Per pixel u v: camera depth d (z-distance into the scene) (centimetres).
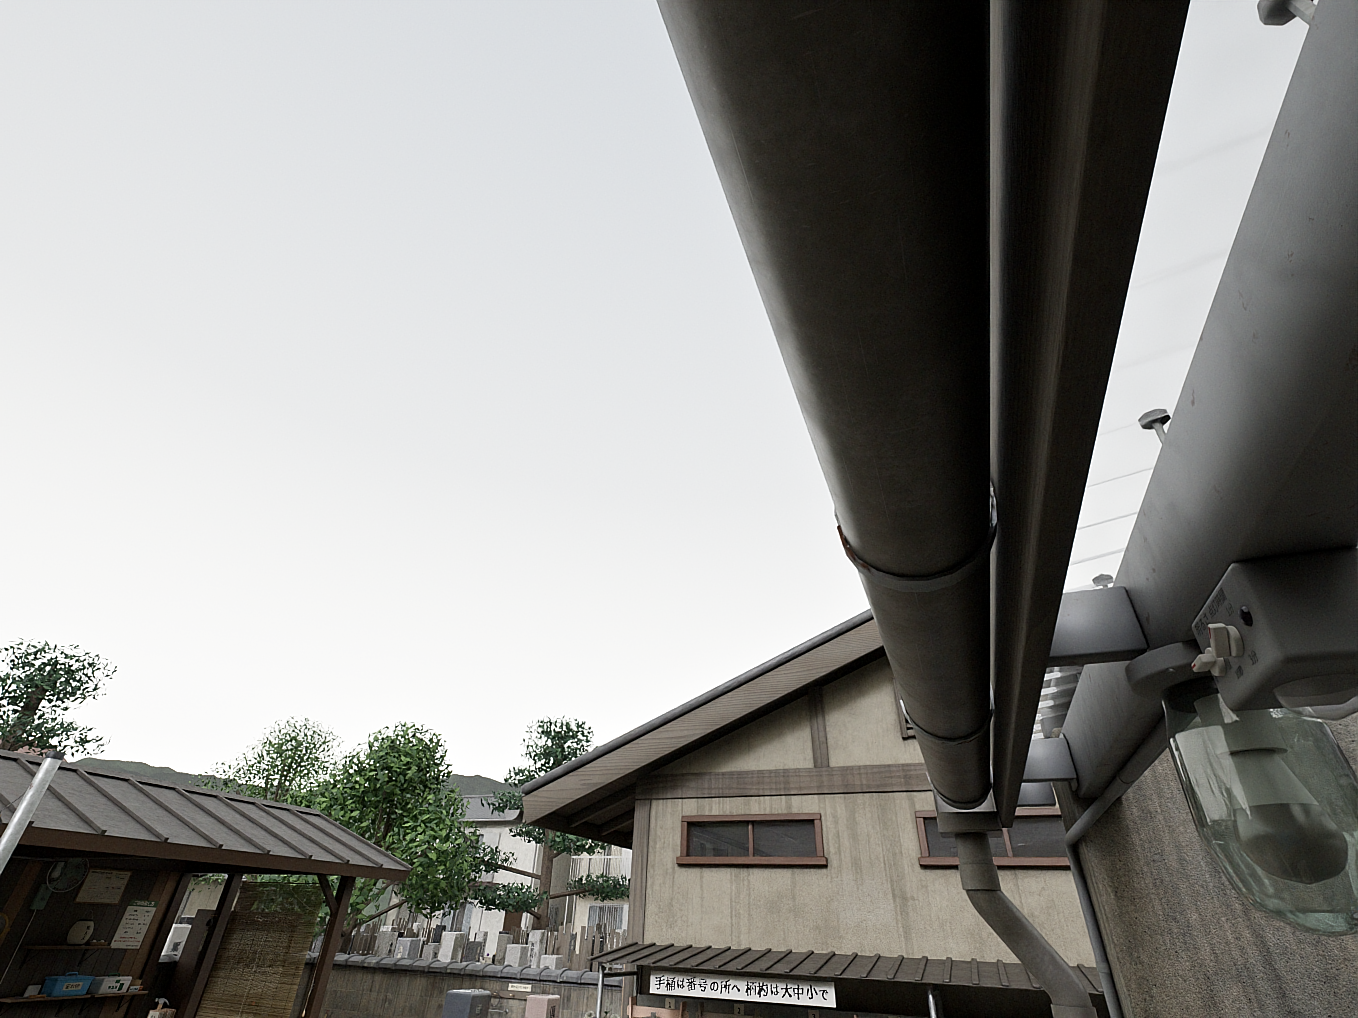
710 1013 283.6
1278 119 26.2
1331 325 25.5
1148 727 66.4
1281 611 34.9
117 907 650.6
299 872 651.2
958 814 121.7
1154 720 64.3
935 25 18.8
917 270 25.0
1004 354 32.7
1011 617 49.7
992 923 114.4
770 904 314.6
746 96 20.5
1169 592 47.5
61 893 612.9
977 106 21.9
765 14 18.2
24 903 587.9
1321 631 33.8
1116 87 16.0
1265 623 35.0
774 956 287.4
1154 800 96.7
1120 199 18.4
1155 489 46.4
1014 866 286.5
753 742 359.3
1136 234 19.3
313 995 576.7
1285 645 34.1
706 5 18.8
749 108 20.8
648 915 332.8
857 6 17.8
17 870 587.6
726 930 315.9
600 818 421.6
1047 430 27.0
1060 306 21.8
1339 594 34.3
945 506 38.4
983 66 21.3
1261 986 82.9
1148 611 52.7
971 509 40.2
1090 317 21.9
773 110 20.5
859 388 30.3
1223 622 39.3
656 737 355.2
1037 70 19.5
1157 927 89.4
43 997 573.0
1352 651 32.9
